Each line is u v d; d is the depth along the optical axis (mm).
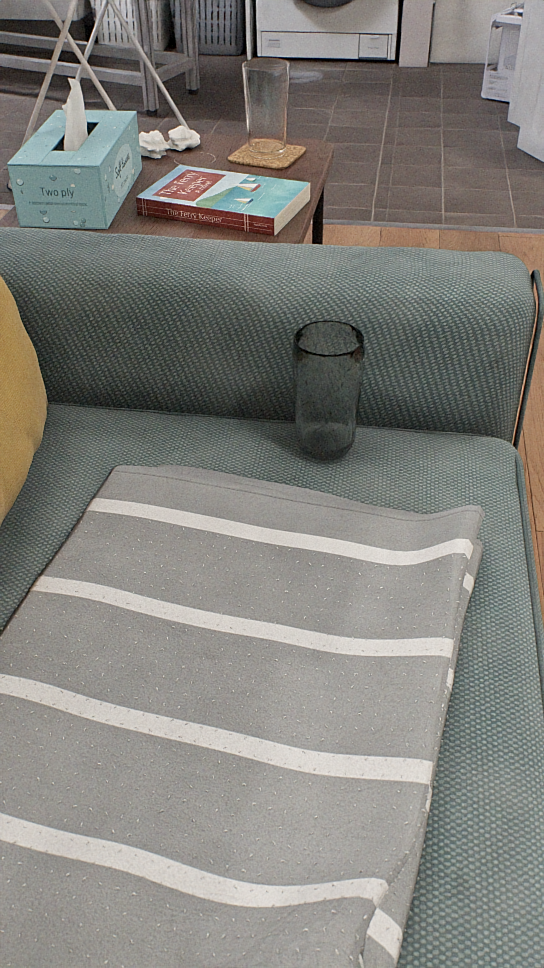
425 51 3802
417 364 990
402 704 653
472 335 958
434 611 713
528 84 2900
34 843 583
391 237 2474
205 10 4305
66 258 1008
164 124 3269
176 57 3490
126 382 1060
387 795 599
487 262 984
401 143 3080
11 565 845
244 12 3987
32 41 3751
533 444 1721
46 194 1129
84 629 734
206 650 719
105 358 1043
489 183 2781
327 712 667
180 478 882
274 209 1136
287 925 518
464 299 948
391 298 955
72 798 613
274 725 662
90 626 737
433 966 559
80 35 4049
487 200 2674
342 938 491
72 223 1150
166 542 816
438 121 3262
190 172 1241
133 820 598
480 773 666
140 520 836
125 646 722
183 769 633
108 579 779
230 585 775
